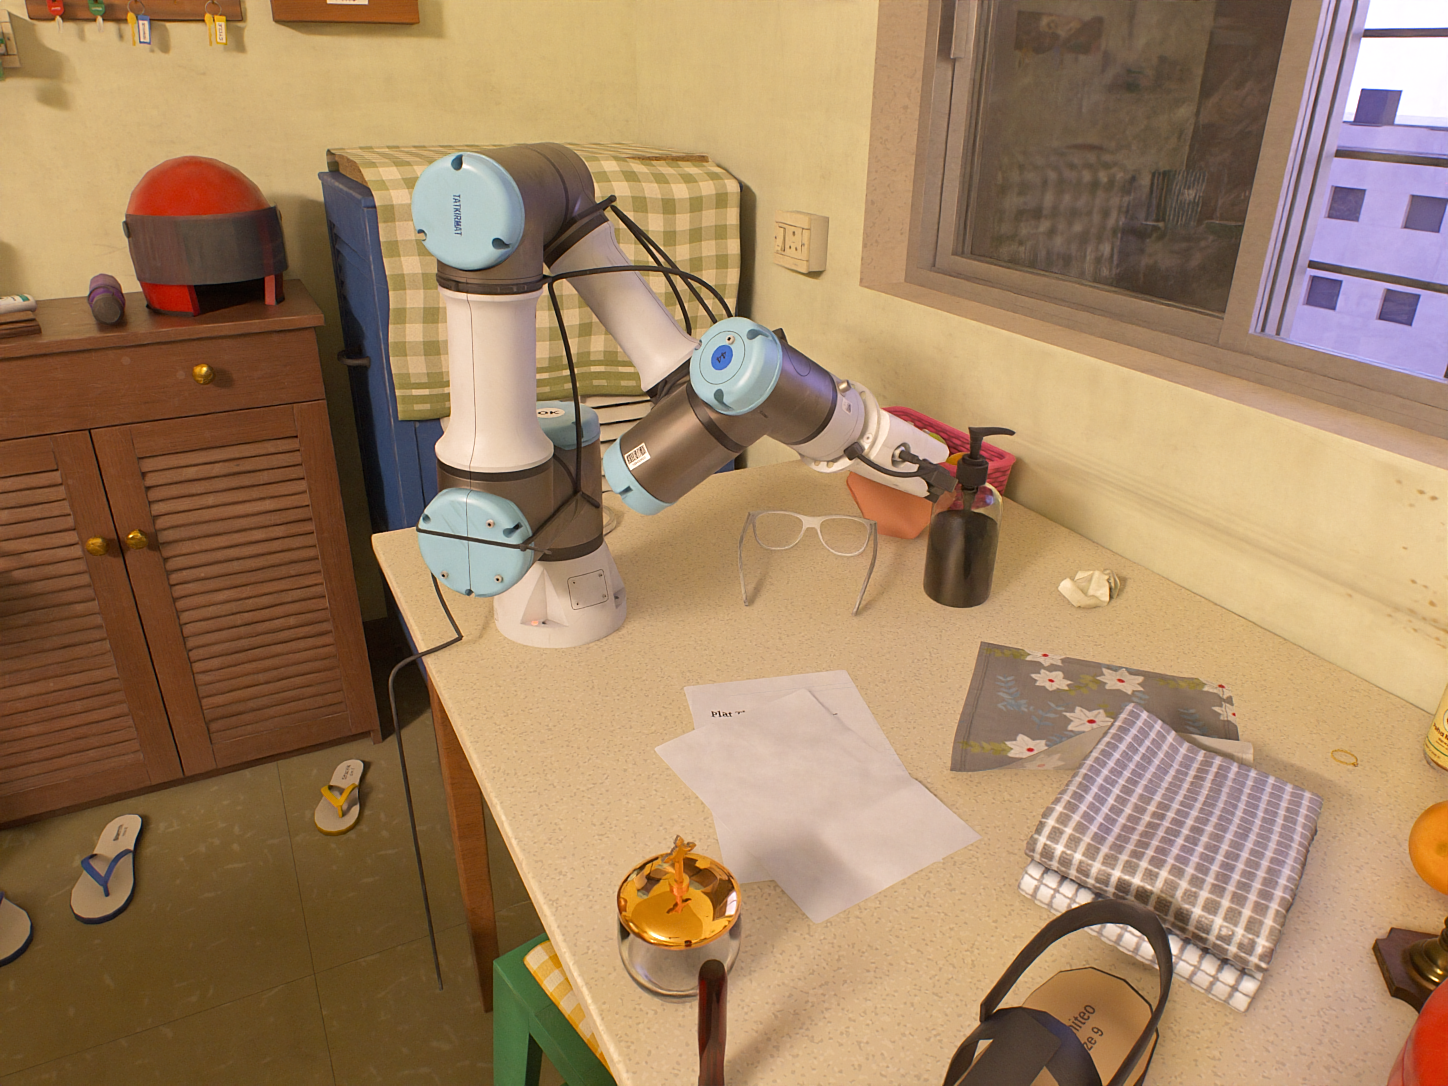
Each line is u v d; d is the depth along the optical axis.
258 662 1.775
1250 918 0.527
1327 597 0.906
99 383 1.473
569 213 0.727
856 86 1.389
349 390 2.006
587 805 0.702
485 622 0.938
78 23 1.563
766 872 0.644
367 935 1.523
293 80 1.743
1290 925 0.605
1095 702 0.827
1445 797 0.717
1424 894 0.628
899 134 1.406
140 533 1.558
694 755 0.754
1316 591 0.915
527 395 0.721
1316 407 0.946
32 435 1.456
